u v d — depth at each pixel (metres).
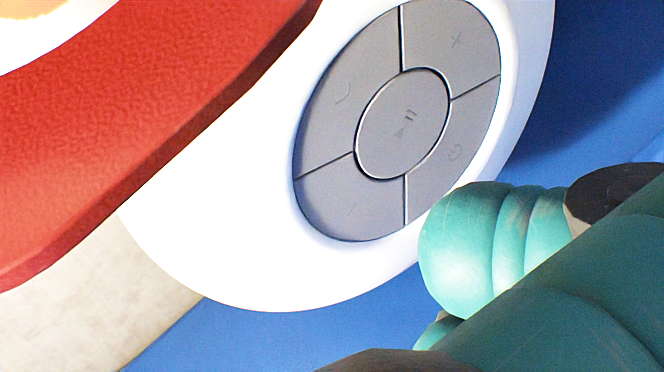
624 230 0.054
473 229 0.106
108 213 0.102
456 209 0.108
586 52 0.246
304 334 0.228
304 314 0.231
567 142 0.233
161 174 0.159
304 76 0.155
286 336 0.229
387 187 0.179
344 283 0.187
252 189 0.162
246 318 0.235
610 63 0.242
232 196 0.162
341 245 0.179
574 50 0.247
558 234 0.102
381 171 0.176
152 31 0.111
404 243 0.188
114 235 0.221
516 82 0.184
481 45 0.175
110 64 0.110
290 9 0.105
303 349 0.226
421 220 0.188
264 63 0.105
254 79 0.105
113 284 0.227
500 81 0.183
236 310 0.238
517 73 0.183
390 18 0.160
